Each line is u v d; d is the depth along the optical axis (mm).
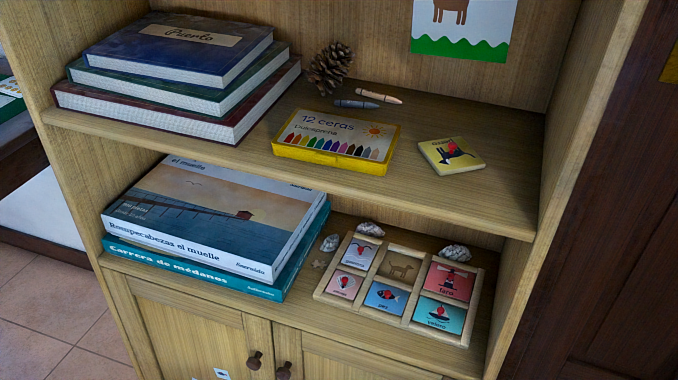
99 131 728
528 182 653
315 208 967
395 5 773
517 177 660
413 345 819
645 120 802
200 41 758
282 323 864
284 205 940
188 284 903
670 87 761
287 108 782
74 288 1560
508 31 740
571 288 1052
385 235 1017
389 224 1044
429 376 811
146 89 706
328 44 849
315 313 862
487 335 838
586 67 518
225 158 676
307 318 854
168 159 1042
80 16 781
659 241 924
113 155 924
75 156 838
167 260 899
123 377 1334
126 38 759
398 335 833
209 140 702
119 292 989
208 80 689
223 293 890
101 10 818
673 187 863
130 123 731
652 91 773
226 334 959
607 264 987
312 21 834
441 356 804
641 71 727
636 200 887
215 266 880
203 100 679
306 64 886
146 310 1009
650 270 967
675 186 860
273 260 831
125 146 949
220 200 945
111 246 930
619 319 1063
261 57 778
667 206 886
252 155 681
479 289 898
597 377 1182
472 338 833
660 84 763
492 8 729
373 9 788
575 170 515
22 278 1584
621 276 1006
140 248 912
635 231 936
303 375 950
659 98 776
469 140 727
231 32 789
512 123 768
